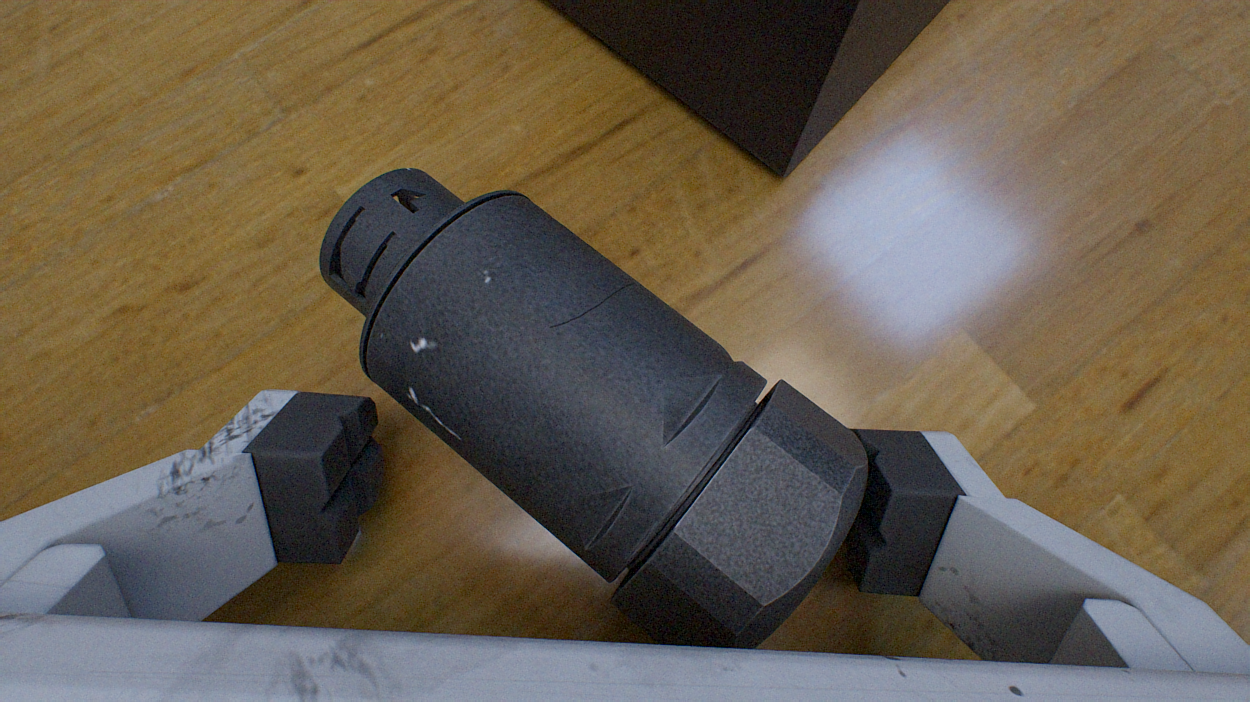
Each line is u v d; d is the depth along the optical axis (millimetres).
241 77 128
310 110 126
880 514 82
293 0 132
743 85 105
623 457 73
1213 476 107
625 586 78
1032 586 72
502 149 123
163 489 68
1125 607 62
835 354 113
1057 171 122
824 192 121
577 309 78
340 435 81
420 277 79
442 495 107
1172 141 124
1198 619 62
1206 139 124
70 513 63
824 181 122
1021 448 109
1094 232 119
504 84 127
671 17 105
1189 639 59
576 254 85
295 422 82
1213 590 103
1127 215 120
